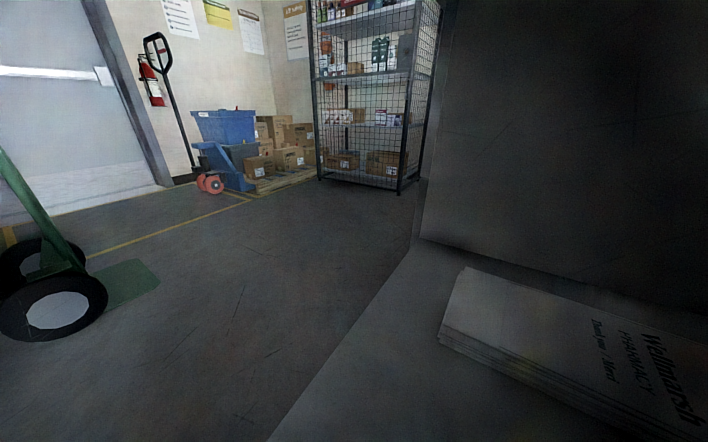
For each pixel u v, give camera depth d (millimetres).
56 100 1864
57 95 1862
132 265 1225
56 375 724
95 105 2043
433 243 452
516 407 205
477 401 209
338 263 1227
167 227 1632
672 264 289
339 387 221
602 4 243
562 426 192
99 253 1343
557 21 264
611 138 276
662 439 176
